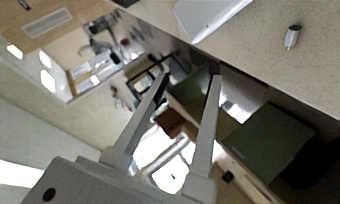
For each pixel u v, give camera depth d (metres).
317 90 0.201
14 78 2.647
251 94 1.681
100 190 0.071
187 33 0.239
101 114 4.181
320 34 0.164
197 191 0.072
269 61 0.234
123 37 5.651
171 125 1.730
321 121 1.192
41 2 2.142
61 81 8.012
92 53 7.439
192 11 0.199
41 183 0.082
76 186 0.075
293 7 0.169
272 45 0.215
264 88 1.472
